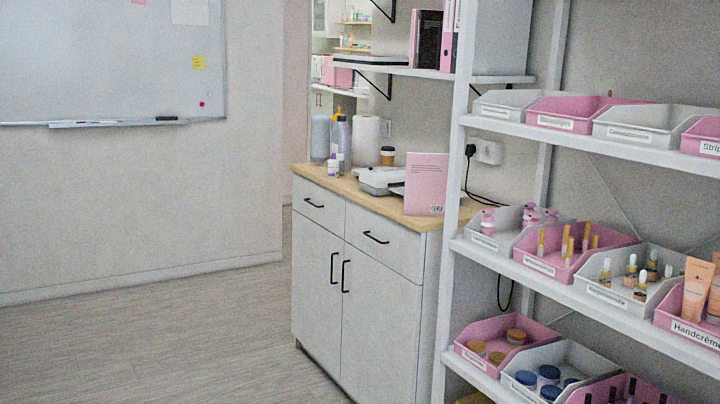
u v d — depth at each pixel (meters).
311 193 2.612
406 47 2.643
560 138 1.442
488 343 2.008
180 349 2.937
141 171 3.529
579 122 1.438
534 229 1.697
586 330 1.947
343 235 2.394
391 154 2.639
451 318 2.086
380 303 2.197
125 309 3.336
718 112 1.425
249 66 3.701
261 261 4.044
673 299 1.347
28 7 3.056
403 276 2.057
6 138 3.155
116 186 3.479
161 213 3.645
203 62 3.542
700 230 1.597
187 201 3.707
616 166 1.793
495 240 1.730
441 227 1.959
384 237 2.129
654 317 1.326
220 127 3.700
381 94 2.852
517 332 2.016
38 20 3.089
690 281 1.295
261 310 3.377
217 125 3.688
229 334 3.097
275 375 2.741
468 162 2.266
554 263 1.670
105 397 2.542
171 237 3.710
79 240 3.449
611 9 1.759
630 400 1.655
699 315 1.291
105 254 3.539
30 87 3.140
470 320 2.135
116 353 2.884
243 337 3.072
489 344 2.001
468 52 1.714
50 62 3.158
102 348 2.925
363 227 2.250
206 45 3.528
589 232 1.728
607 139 1.377
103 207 3.471
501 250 1.717
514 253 1.680
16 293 3.342
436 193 1.999
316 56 7.616
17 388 2.590
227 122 3.715
